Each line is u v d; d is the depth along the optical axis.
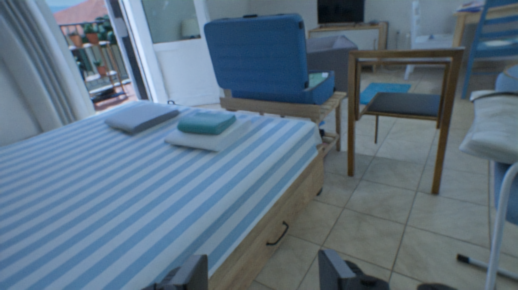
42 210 1.278
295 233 1.706
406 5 4.076
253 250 1.366
